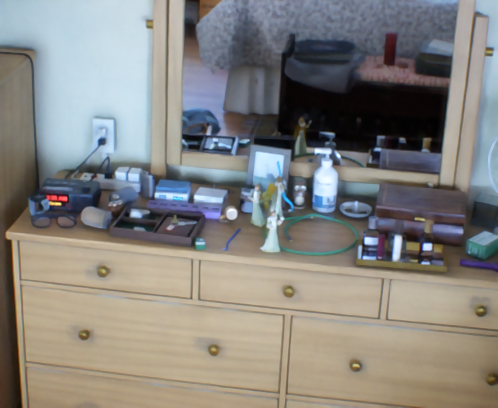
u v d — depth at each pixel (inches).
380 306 119.09
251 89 127.25
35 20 130.81
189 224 120.66
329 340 118.88
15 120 127.58
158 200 128.02
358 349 118.80
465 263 115.87
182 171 135.80
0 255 126.76
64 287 121.31
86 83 133.07
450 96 123.69
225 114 128.94
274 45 124.75
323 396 121.85
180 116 129.57
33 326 123.94
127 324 121.90
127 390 125.47
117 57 131.16
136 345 122.83
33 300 122.55
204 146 130.94
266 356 120.86
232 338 120.59
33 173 136.43
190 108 129.29
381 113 126.05
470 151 125.60
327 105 126.65
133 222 121.92
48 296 122.03
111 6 128.74
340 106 126.46
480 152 129.09
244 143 130.03
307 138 128.61
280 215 125.71
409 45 122.40
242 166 130.89
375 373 119.69
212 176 135.46
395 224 116.75
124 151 135.89
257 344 120.42
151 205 125.25
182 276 118.43
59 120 135.54
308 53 124.53
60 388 126.83
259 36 124.60
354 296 116.31
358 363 118.47
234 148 130.47
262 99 127.53
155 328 121.56
